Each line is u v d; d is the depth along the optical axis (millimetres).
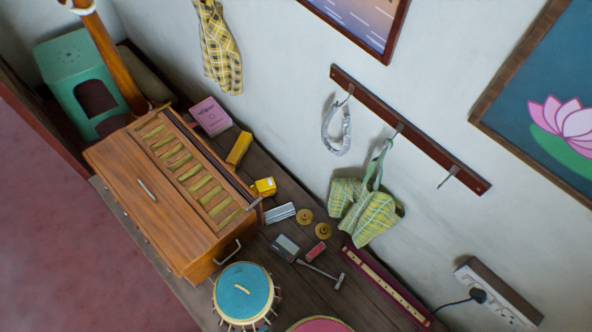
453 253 1066
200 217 1272
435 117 794
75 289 1789
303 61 1045
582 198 632
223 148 1662
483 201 840
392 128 927
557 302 860
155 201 1253
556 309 878
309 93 1126
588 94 530
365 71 873
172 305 1766
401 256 1336
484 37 604
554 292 847
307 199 1554
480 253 968
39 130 1358
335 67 934
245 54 1292
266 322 1170
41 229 1925
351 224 1316
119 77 1584
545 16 506
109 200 1530
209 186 1315
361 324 1330
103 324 1720
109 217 1965
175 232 1220
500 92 628
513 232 829
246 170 1612
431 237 1103
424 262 1232
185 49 1728
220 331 1308
